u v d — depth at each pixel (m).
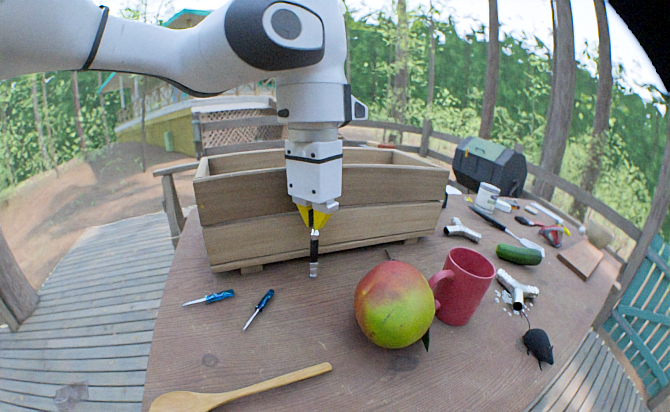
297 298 0.381
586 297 0.348
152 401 0.228
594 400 0.597
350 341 0.314
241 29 0.122
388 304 0.233
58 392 0.783
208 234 0.358
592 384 0.702
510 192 1.529
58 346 1.025
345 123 0.257
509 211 0.787
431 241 0.538
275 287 0.402
